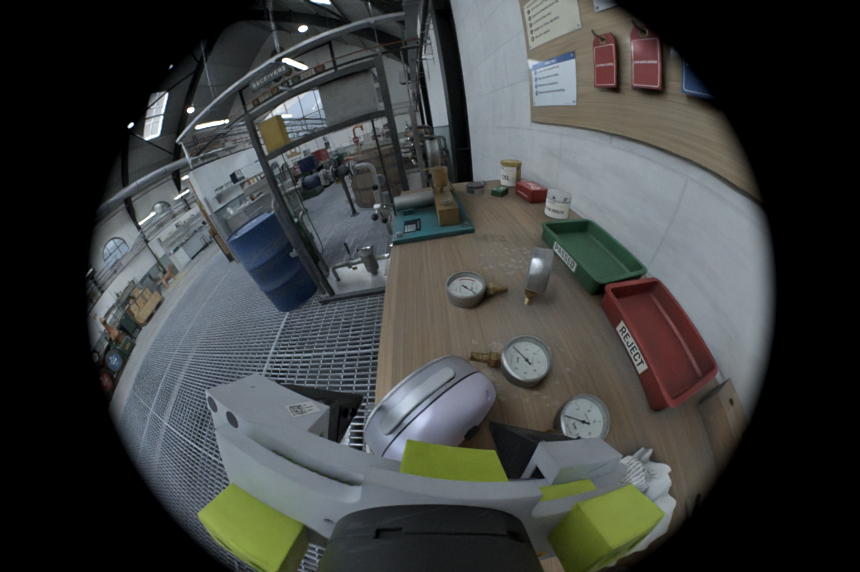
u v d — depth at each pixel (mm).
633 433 137
